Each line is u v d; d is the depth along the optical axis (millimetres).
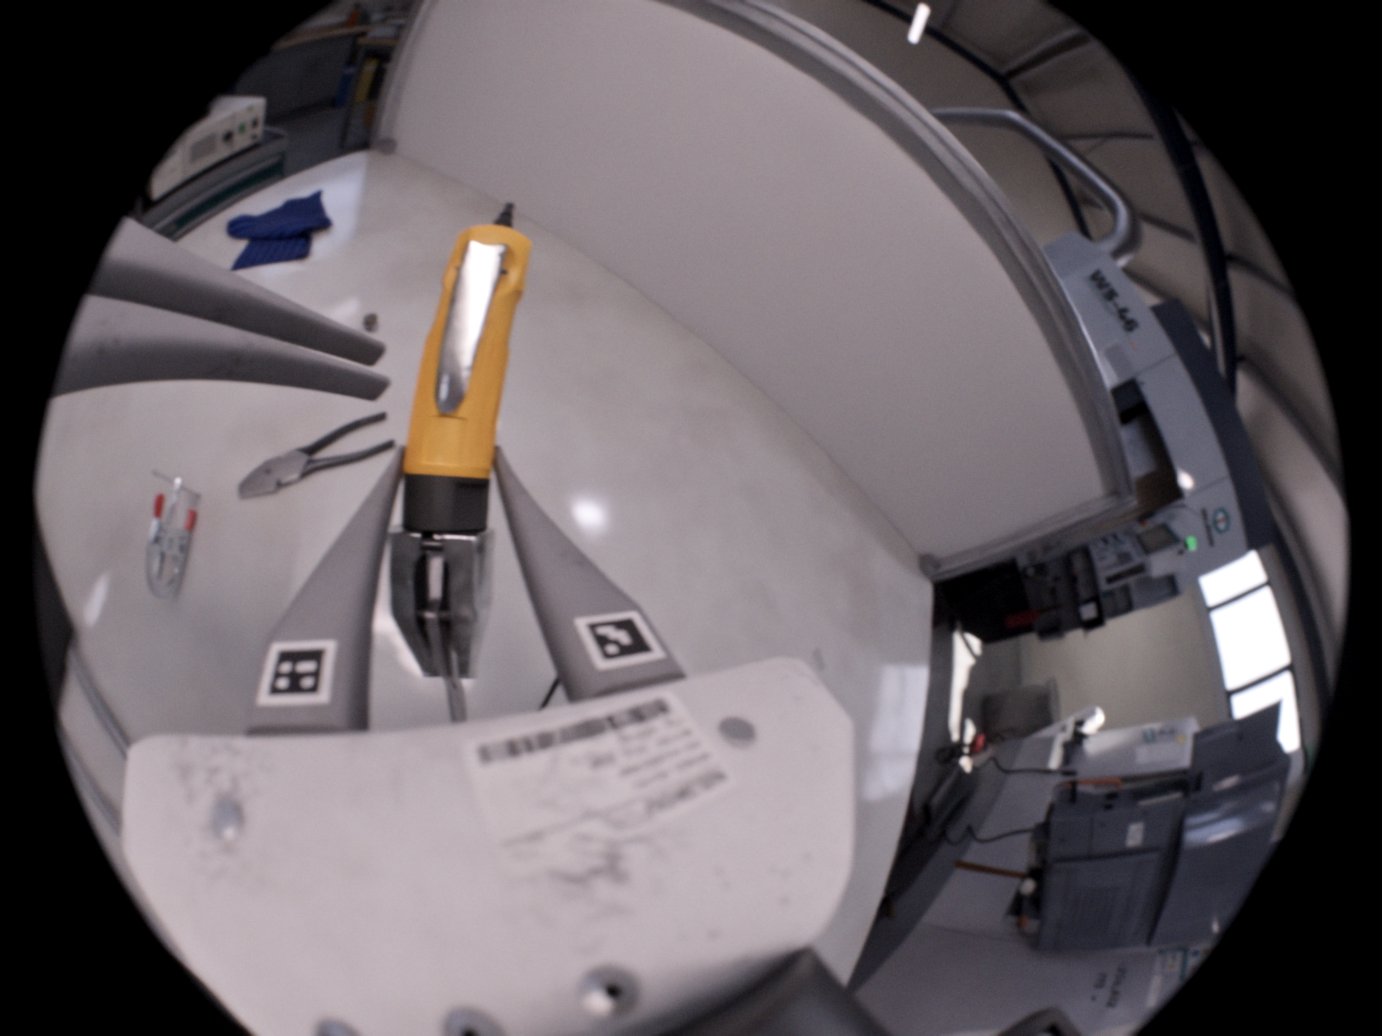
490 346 135
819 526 727
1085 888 390
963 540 850
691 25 220
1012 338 468
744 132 378
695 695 63
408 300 407
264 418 264
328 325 79
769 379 747
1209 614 1596
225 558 215
